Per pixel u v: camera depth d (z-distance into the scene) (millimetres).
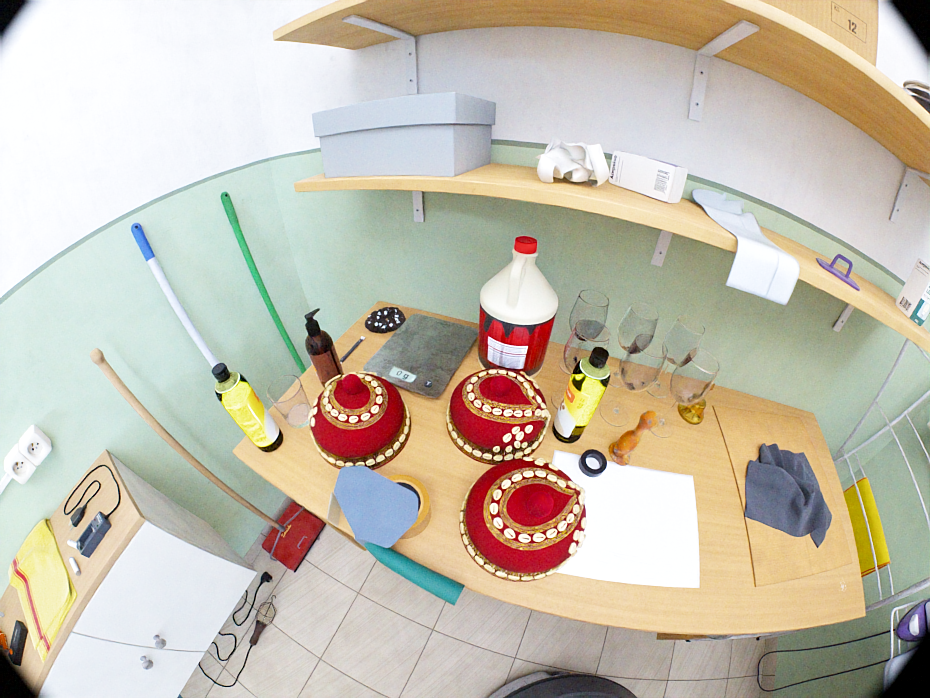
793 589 224
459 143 384
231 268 736
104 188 325
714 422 541
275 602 839
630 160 382
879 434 361
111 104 252
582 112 424
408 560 354
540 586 345
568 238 590
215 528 776
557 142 391
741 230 311
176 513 545
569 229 578
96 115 233
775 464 420
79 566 199
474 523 367
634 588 321
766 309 466
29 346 227
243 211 714
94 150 267
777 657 383
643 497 436
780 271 251
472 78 449
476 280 746
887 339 288
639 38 295
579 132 450
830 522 275
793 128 248
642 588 318
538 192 353
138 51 236
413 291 848
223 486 694
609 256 576
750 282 277
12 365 187
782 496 351
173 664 296
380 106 356
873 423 389
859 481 377
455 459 517
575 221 562
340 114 380
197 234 599
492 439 476
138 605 273
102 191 323
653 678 571
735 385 604
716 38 191
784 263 245
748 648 515
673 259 517
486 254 691
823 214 294
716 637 265
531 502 333
